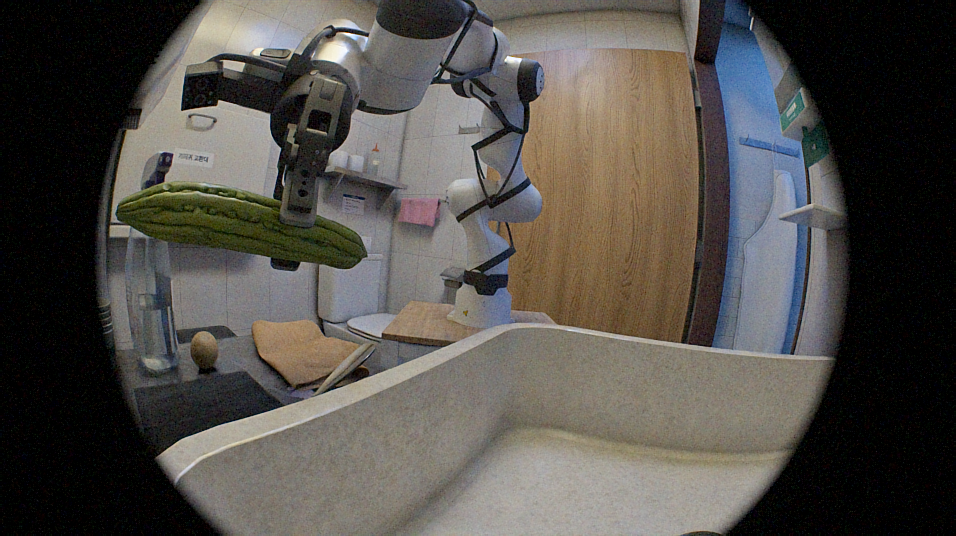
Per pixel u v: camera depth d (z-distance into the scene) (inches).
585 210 58.89
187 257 39.58
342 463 4.41
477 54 18.13
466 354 8.20
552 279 62.04
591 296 58.45
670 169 50.90
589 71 57.13
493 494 7.32
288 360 14.10
